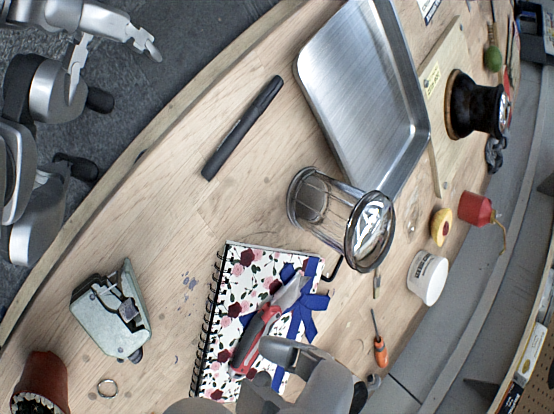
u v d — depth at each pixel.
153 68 1.054
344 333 0.513
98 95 0.944
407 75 0.424
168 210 0.309
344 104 0.394
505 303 0.555
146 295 0.315
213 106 0.309
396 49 0.407
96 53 0.934
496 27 0.582
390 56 0.421
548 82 0.769
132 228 0.293
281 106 0.349
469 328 0.579
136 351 0.292
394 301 0.582
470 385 0.500
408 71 0.417
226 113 0.318
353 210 0.274
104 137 1.018
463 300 0.654
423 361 0.632
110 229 0.281
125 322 0.281
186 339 0.353
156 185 0.297
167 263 0.320
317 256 0.428
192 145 0.307
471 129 0.492
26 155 0.331
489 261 0.658
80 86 0.480
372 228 0.264
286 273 0.382
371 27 0.391
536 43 0.790
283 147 0.362
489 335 0.543
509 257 0.596
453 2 0.499
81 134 0.971
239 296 0.360
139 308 0.281
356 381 0.413
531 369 0.334
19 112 0.330
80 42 0.328
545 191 0.597
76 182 0.996
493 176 0.800
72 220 0.846
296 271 0.397
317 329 0.470
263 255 0.364
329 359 0.241
